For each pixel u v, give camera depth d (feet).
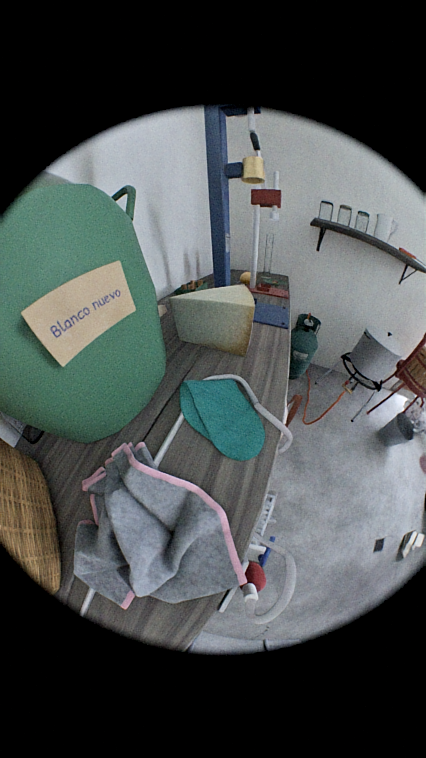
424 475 1.416
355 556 0.997
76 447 0.529
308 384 4.112
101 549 0.176
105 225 0.204
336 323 3.320
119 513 0.288
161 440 0.591
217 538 0.332
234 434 0.589
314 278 2.762
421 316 1.628
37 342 0.178
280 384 0.770
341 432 3.025
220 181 0.494
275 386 0.763
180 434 0.610
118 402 0.492
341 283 2.511
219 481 0.481
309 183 1.101
